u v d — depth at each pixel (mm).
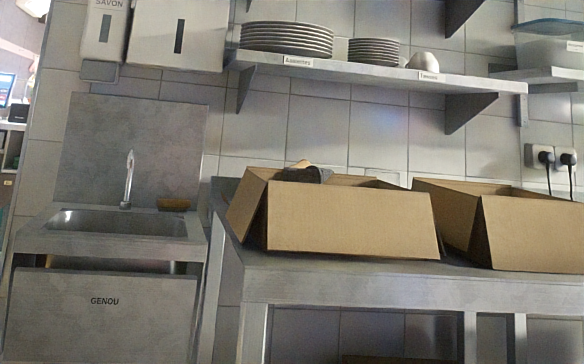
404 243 912
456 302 854
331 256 914
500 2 1770
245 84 1408
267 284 807
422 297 845
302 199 918
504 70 1702
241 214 991
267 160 1510
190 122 1463
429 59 1376
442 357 1478
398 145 1592
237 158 1496
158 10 1415
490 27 1741
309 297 814
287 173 1167
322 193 931
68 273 1011
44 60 1459
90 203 1370
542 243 964
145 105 1451
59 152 1413
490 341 1512
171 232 1316
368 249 894
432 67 1368
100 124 1418
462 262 964
